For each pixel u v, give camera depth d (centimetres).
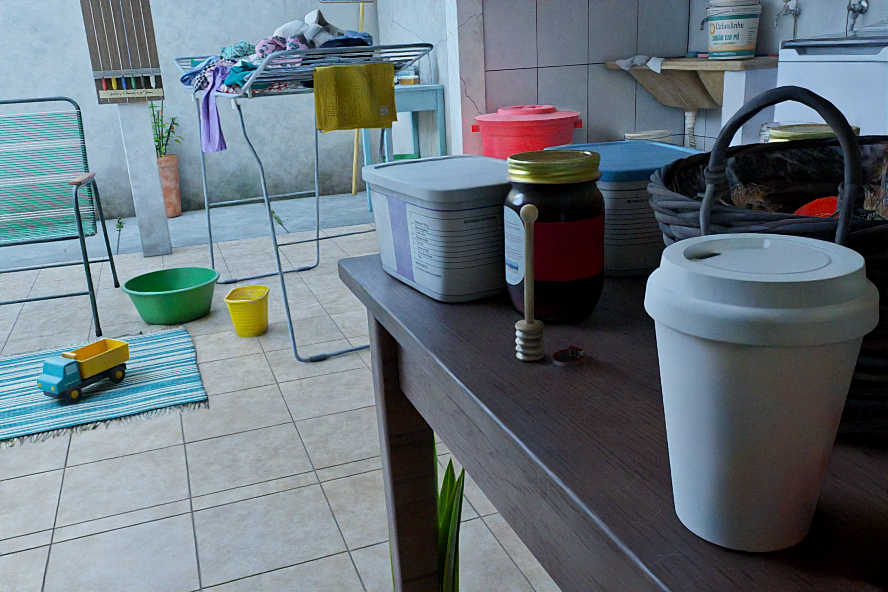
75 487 196.4
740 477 32.7
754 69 356.4
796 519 33.6
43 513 185.8
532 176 59.9
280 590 154.6
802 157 60.5
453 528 111.9
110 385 255.2
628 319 63.1
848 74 290.3
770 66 358.6
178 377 258.6
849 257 32.0
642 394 49.9
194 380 255.5
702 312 30.6
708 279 30.7
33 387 257.0
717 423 32.2
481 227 67.1
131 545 171.6
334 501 184.0
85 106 505.1
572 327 62.1
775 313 29.4
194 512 182.7
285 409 233.0
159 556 167.3
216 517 180.2
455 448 69.4
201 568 162.6
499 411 48.6
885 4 344.8
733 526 33.9
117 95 395.1
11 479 202.0
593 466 41.8
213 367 267.5
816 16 380.2
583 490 39.7
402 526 90.1
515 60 436.7
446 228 66.4
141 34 391.4
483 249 68.0
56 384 238.2
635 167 69.9
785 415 31.1
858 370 43.0
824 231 35.7
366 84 245.5
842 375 31.2
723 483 33.2
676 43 468.4
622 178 69.4
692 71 410.5
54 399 246.9
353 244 426.0
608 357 55.9
